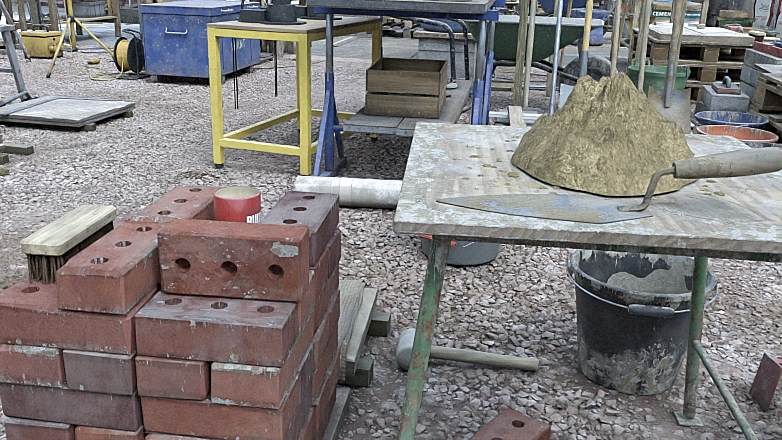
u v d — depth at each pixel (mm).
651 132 1075
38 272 1147
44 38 6768
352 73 6591
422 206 941
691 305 1485
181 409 1092
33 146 3729
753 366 1835
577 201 975
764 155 900
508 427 1444
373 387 1689
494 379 1736
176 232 1086
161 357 1072
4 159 3388
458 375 1741
